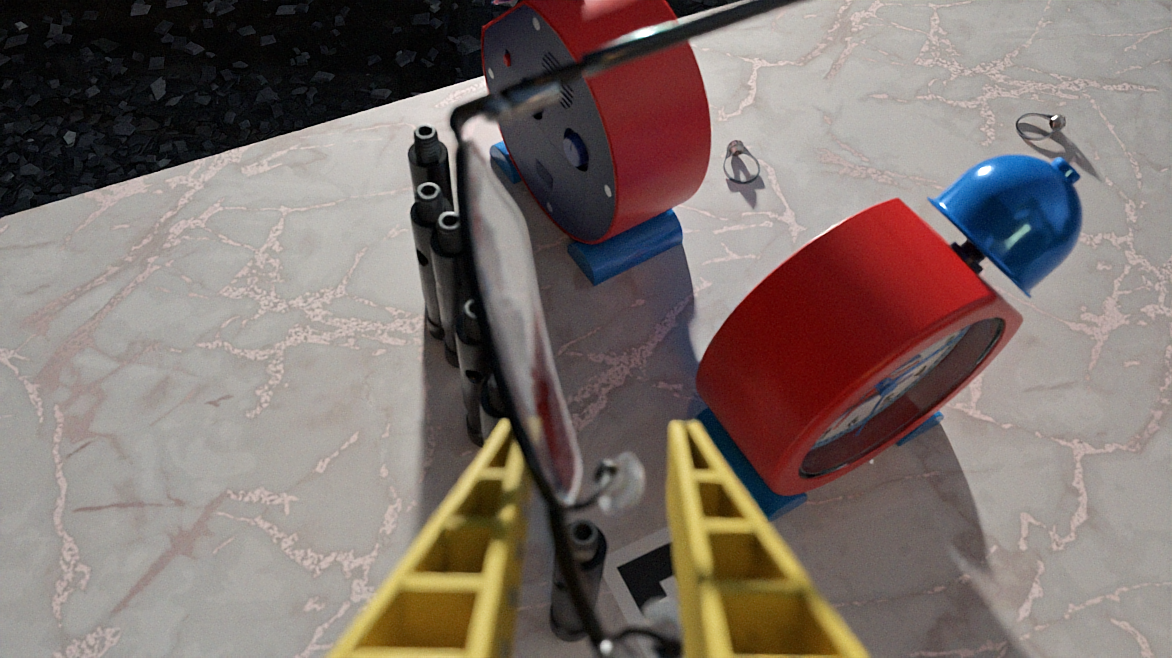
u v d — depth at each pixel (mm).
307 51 1597
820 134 481
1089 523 369
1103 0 549
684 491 113
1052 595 353
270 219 439
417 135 349
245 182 451
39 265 420
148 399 385
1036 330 419
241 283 419
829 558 358
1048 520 369
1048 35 530
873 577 354
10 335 400
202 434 378
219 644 333
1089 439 390
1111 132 489
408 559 99
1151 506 374
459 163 129
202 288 416
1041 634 345
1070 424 393
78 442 374
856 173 467
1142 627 347
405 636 97
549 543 357
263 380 392
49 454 371
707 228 445
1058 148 482
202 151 1464
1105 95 505
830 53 516
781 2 135
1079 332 419
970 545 362
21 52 1572
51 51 1576
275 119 1507
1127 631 346
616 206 371
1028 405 398
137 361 395
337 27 1633
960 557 360
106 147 1462
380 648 91
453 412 387
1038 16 539
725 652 84
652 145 361
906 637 342
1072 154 480
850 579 354
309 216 441
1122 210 460
